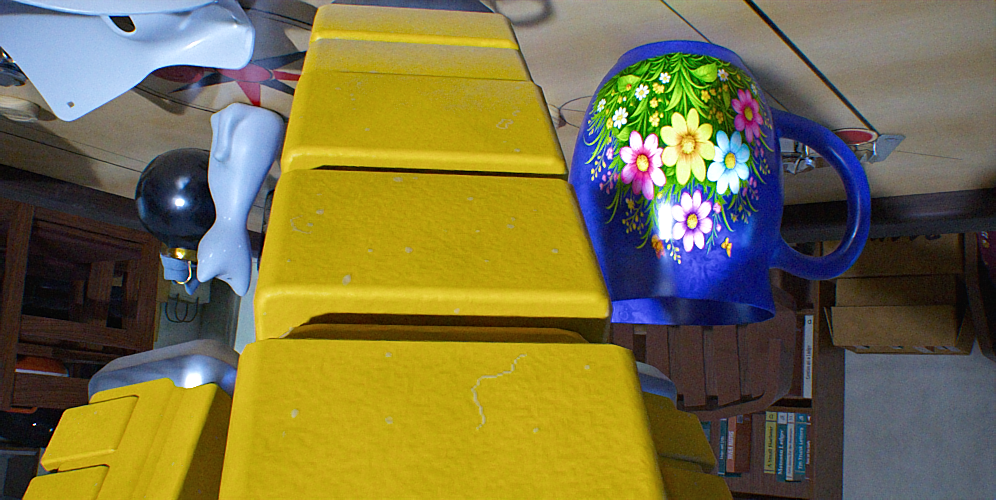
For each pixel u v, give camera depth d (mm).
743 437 3154
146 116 596
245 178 553
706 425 3370
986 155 537
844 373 3152
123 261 2927
